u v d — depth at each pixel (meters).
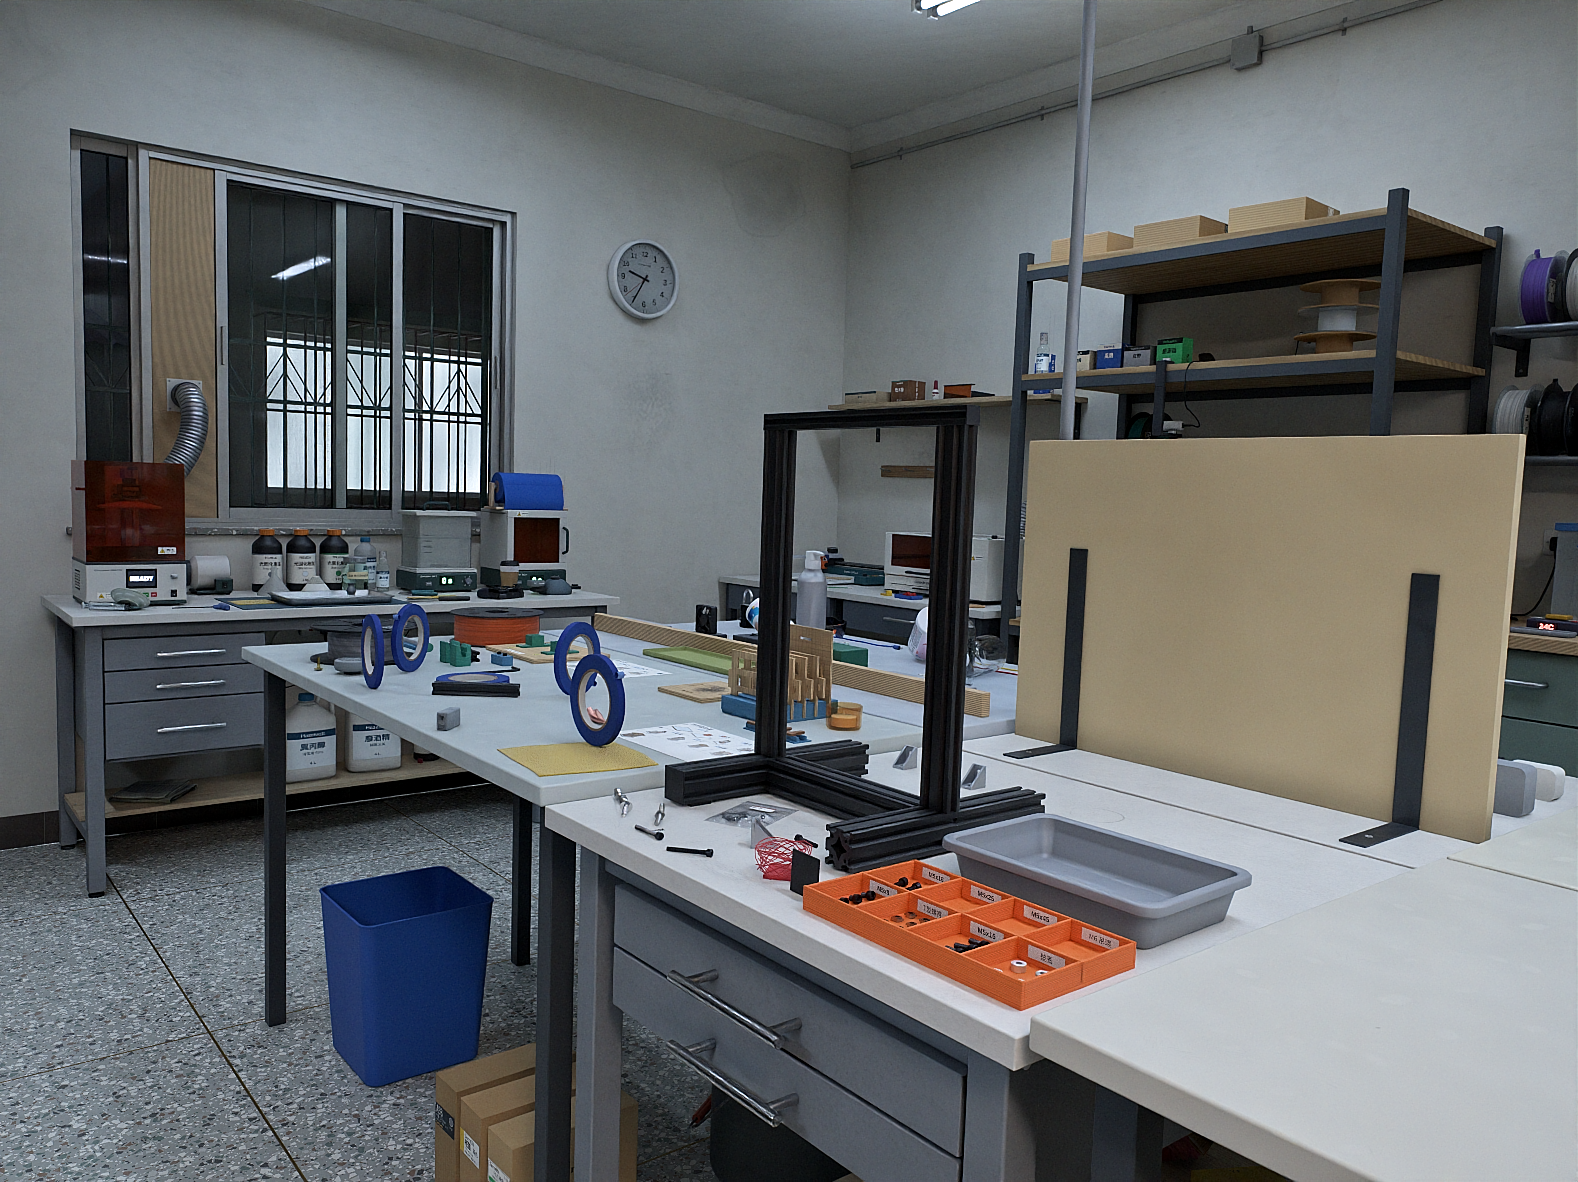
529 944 2.775
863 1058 0.988
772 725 1.447
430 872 2.471
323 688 1.980
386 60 3.948
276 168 3.781
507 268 4.304
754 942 1.120
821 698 1.845
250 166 3.740
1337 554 1.451
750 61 4.359
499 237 4.310
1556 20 3.095
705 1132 2.080
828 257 5.203
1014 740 1.816
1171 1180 1.685
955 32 4.021
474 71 4.138
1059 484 1.777
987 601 4.024
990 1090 0.878
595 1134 1.364
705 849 1.218
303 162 3.814
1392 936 0.982
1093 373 3.530
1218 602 1.578
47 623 3.488
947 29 3.998
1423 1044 0.786
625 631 2.733
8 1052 2.284
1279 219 3.113
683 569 4.874
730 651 2.412
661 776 1.473
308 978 2.660
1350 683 1.443
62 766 3.465
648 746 1.595
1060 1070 0.975
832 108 4.862
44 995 2.533
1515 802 1.457
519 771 1.437
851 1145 1.003
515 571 3.993
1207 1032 0.792
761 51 4.255
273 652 2.318
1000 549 4.041
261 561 3.728
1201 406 3.925
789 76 4.503
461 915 2.246
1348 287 3.080
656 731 1.694
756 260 4.963
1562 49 3.086
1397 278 2.845
